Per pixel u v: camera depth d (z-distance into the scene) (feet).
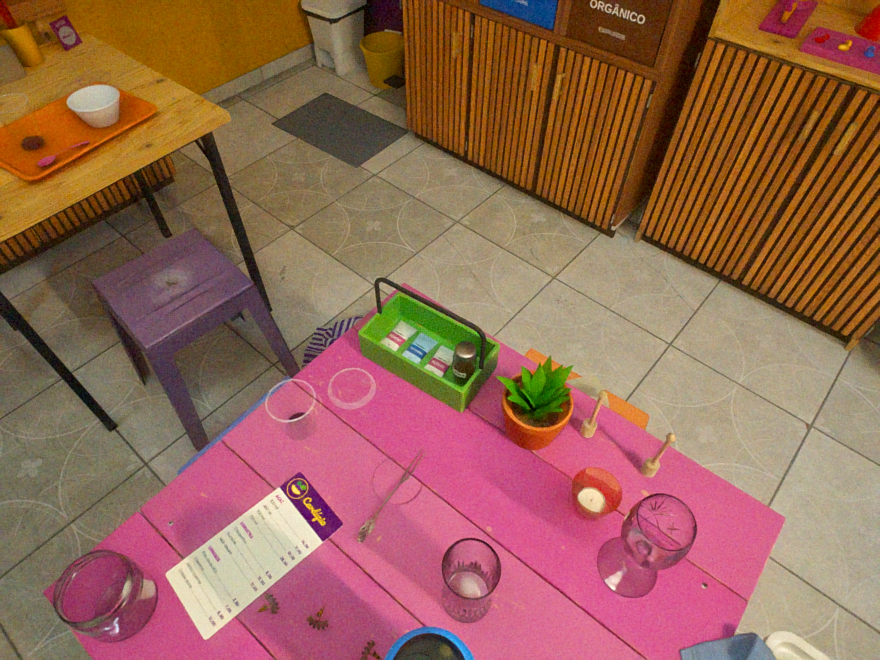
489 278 6.903
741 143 5.636
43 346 4.592
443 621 2.330
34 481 5.297
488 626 2.318
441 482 2.699
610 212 6.867
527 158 7.236
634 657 2.250
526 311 6.580
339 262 7.070
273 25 9.379
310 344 6.278
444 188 7.973
